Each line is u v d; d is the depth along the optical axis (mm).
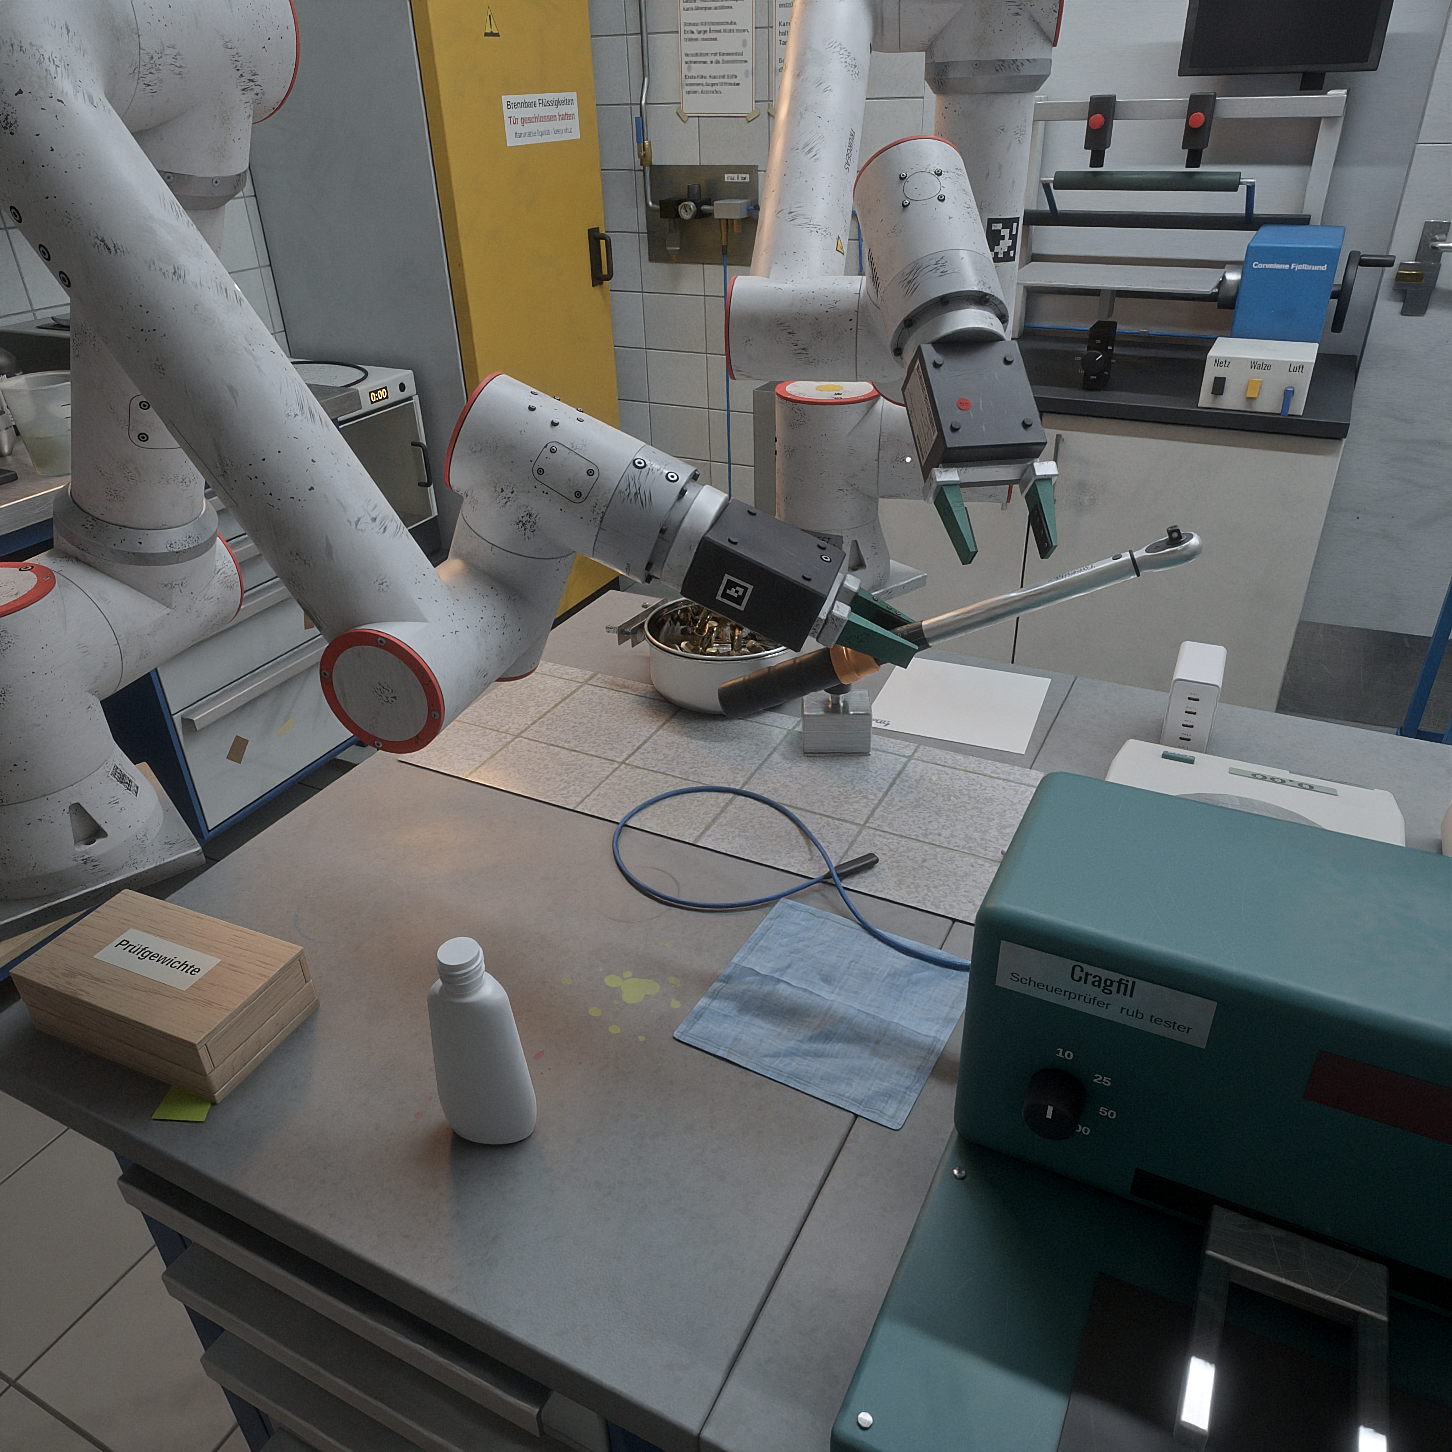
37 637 771
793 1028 707
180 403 588
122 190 563
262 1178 623
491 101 2454
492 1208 602
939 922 792
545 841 890
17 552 1945
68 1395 1398
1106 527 2298
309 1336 745
